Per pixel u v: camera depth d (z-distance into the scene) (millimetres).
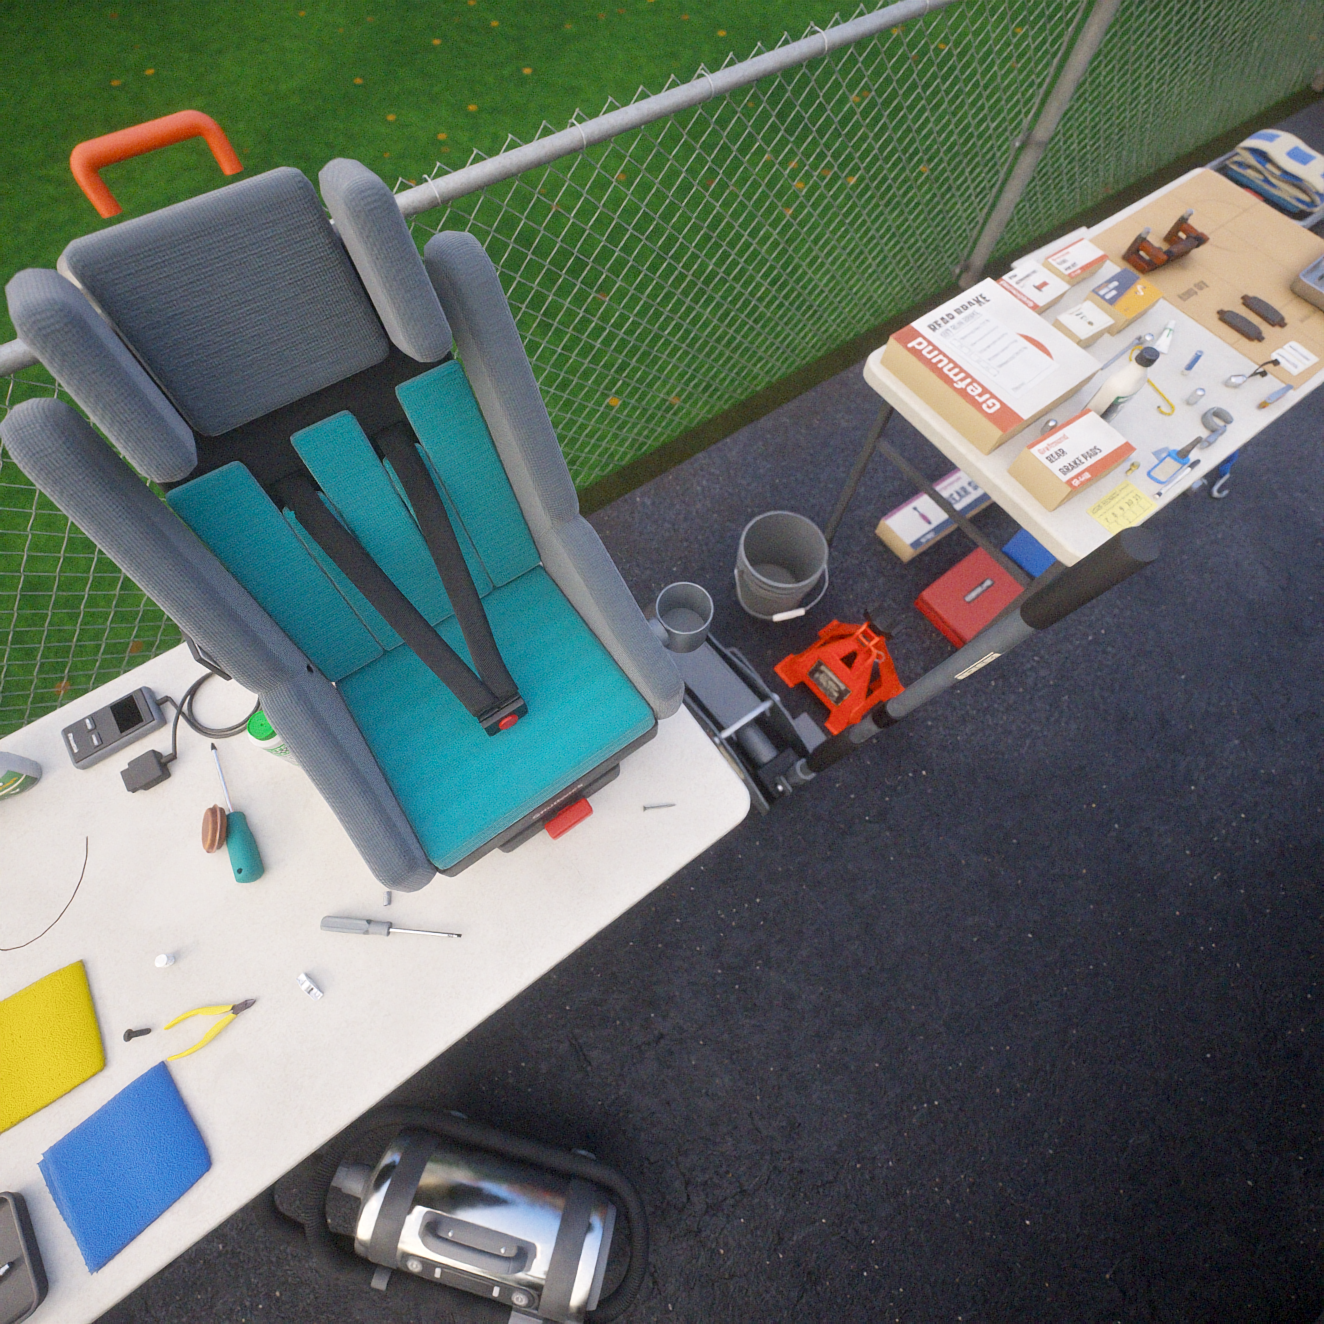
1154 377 1377
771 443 2219
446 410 742
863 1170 1425
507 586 943
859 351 2409
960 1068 1508
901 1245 1376
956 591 1938
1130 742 1838
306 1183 1383
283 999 869
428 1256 1146
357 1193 1234
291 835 952
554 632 907
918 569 2040
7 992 861
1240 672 1936
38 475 513
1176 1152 1458
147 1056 838
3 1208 770
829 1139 1445
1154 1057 1530
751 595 1857
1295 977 1610
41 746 990
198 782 977
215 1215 777
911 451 2226
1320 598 2048
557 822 918
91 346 473
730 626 1939
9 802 956
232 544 694
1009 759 1806
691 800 992
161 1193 774
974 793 1764
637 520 2076
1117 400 1225
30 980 867
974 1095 1488
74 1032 834
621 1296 1213
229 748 999
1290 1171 1451
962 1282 1355
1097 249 1475
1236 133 3051
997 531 2107
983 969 1593
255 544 707
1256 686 1920
